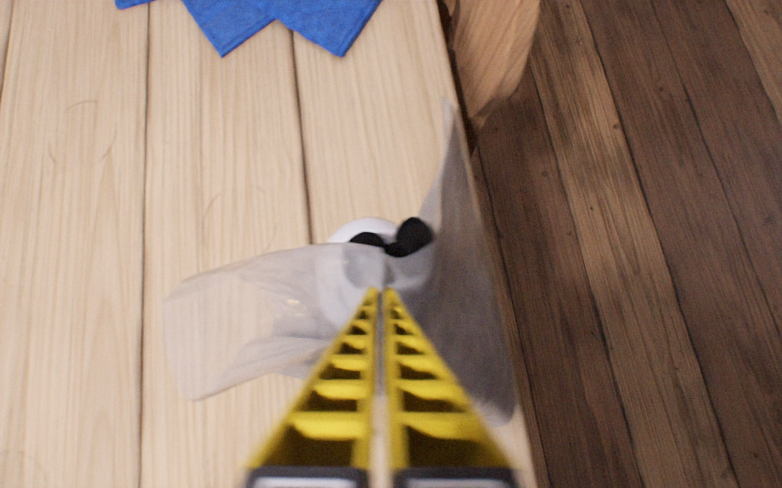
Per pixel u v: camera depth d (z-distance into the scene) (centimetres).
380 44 43.9
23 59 45.5
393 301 17.3
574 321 109.1
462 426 8.9
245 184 40.3
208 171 40.9
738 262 111.3
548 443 101.7
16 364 36.7
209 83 43.6
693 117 123.1
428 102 41.8
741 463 98.7
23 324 37.6
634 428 101.7
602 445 101.0
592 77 128.2
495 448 7.9
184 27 45.7
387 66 43.2
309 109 42.2
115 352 36.6
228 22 45.0
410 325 14.3
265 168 40.7
